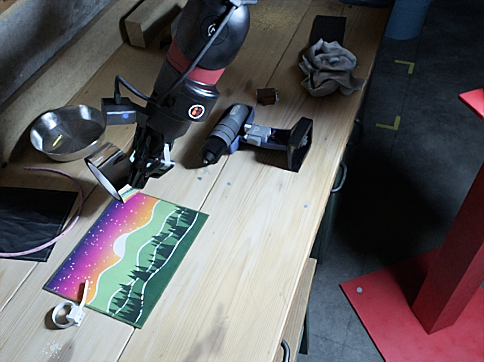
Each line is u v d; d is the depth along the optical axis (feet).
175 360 2.324
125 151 3.277
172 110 2.275
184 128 2.460
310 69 3.659
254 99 3.583
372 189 6.773
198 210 2.918
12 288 2.623
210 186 3.038
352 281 5.786
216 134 3.089
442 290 4.766
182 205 2.945
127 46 4.105
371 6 4.324
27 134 3.331
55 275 2.656
